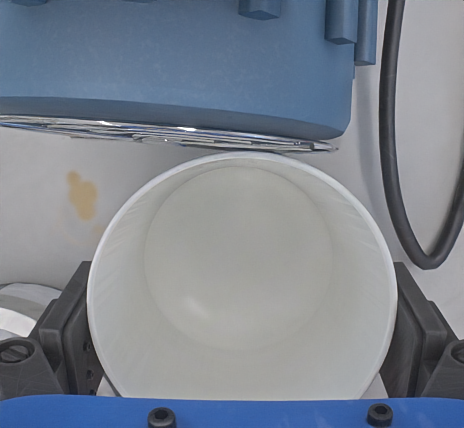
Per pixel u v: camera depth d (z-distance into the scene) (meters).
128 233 0.156
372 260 0.140
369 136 0.222
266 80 0.099
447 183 0.219
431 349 0.112
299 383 0.152
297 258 0.205
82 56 0.094
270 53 0.099
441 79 0.223
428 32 0.225
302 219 0.205
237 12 0.097
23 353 0.109
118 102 0.094
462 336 0.213
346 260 0.173
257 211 0.207
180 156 0.222
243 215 0.207
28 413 0.080
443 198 0.219
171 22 0.094
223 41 0.095
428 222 0.218
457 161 0.220
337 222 0.170
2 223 0.220
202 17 0.095
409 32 0.225
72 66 0.094
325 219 0.191
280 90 0.100
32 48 0.098
